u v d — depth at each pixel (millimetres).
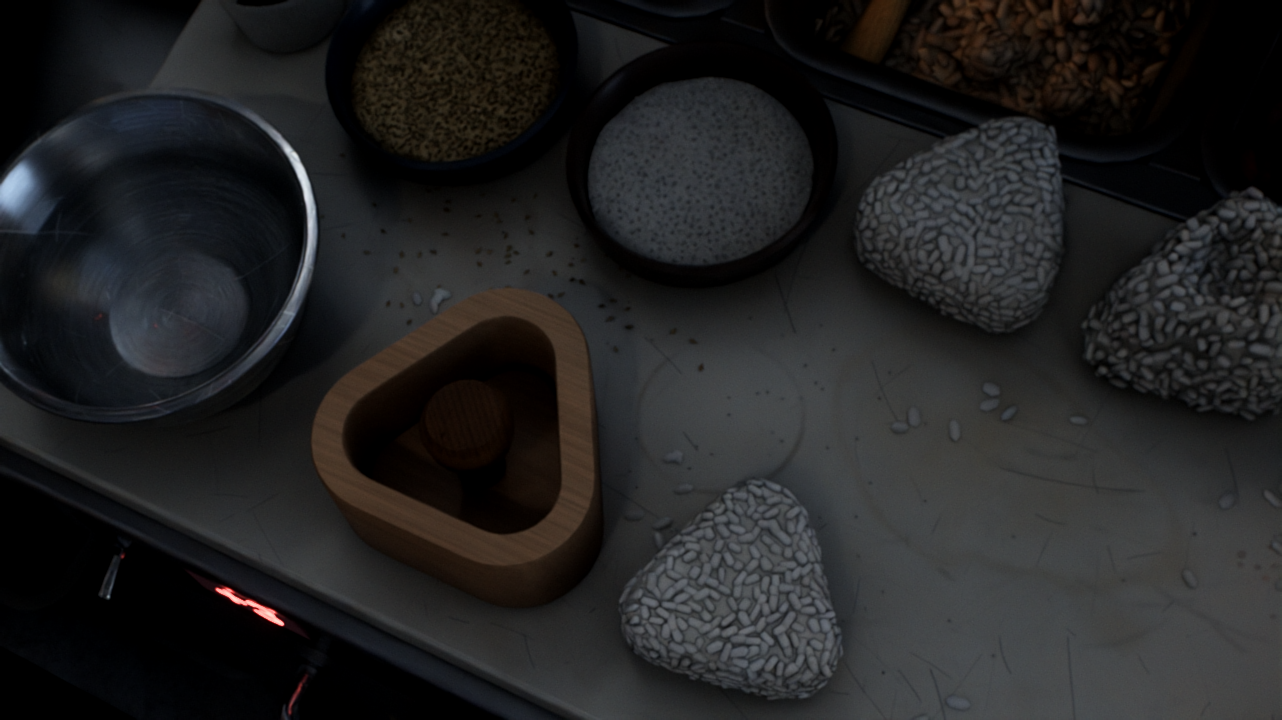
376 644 473
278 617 532
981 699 421
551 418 451
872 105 487
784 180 459
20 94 678
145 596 1238
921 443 444
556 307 425
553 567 416
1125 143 467
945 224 427
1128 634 420
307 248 431
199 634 1222
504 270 481
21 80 680
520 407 453
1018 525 433
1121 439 436
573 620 445
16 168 455
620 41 498
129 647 1228
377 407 436
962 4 517
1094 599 424
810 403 453
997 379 446
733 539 410
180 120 461
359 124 488
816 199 444
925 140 472
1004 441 441
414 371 430
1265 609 416
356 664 555
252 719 1195
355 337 482
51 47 682
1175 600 421
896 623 430
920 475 441
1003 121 433
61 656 1234
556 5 477
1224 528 424
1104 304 430
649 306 470
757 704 430
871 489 442
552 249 480
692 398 459
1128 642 419
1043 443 439
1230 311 393
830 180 445
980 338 451
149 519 497
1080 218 457
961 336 452
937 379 449
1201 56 471
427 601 453
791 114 467
